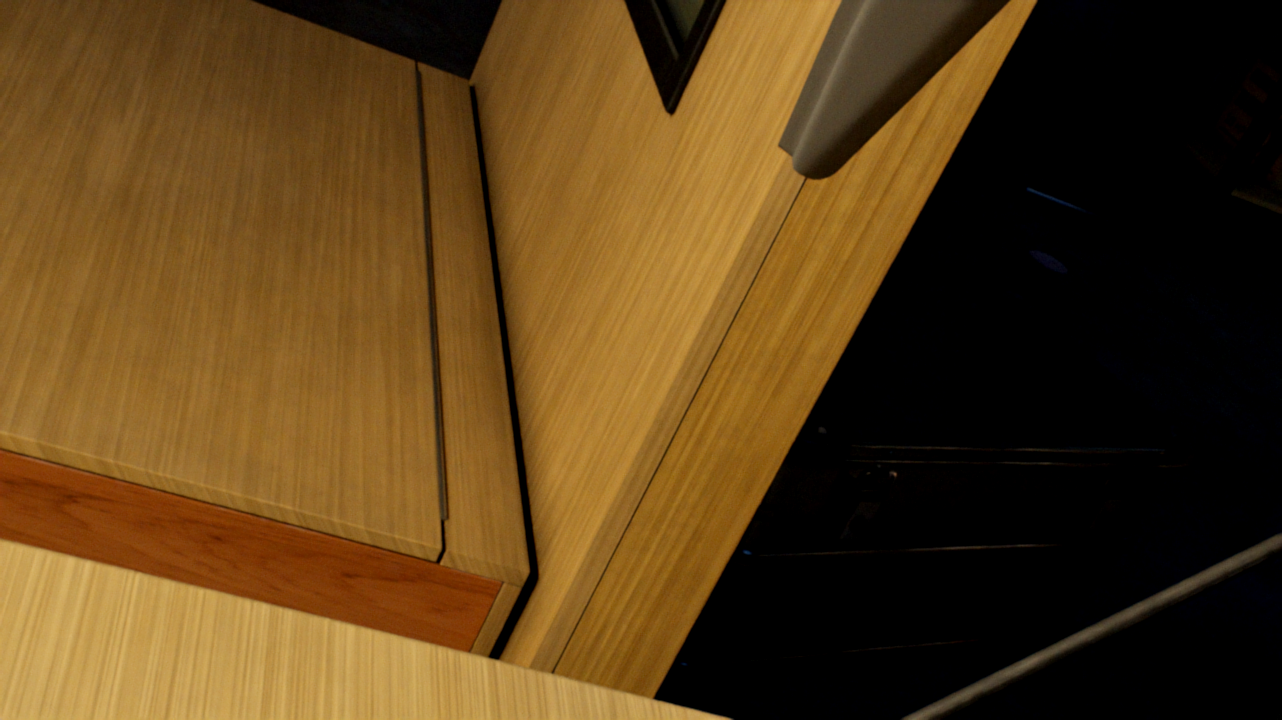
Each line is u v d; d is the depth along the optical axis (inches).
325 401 58.14
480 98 89.02
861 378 84.77
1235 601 116.56
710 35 55.61
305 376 58.95
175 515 51.80
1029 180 188.15
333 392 58.84
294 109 77.86
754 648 84.49
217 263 63.01
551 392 60.46
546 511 56.78
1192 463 96.22
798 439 75.87
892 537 85.21
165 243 62.65
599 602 52.77
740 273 47.68
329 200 71.43
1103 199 194.76
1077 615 104.90
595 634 53.37
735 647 83.51
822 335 49.11
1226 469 137.44
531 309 66.50
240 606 16.97
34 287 56.62
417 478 56.52
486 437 60.59
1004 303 103.82
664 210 54.63
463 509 56.11
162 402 54.11
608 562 52.08
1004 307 103.19
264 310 61.57
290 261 65.50
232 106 75.28
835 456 77.37
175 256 62.16
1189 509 127.01
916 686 90.18
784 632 85.10
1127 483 94.84
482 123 86.57
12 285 56.18
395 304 66.13
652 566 52.37
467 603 54.97
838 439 77.46
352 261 67.65
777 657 85.95
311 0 139.60
